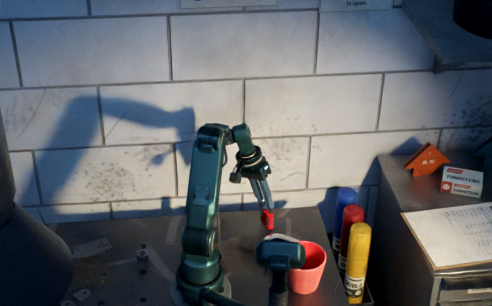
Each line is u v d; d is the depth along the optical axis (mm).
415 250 2025
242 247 2016
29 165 2168
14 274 1136
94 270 1933
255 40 2038
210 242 1697
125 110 2108
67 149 2156
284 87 2129
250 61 2071
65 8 1925
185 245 1701
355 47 2087
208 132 1700
